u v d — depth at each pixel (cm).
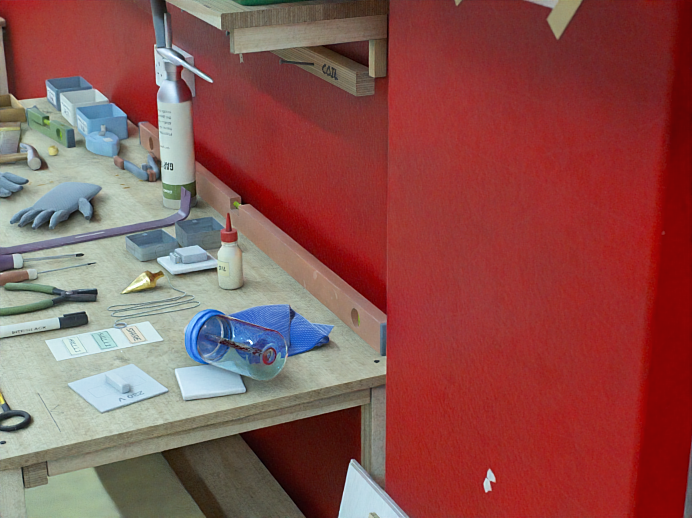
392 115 149.3
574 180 117.7
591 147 114.4
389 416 163.9
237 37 170.5
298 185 219.5
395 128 149.1
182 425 169.1
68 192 246.0
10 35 433.9
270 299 205.3
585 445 123.2
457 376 145.0
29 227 236.6
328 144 205.1
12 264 216.7
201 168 253.1
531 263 126.8
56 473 166.0
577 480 125.6
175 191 244.1
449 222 140.9
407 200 149.3
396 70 146.5
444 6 134.2
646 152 107.4
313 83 206.6
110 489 217.8
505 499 139.5
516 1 121.6
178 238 228.2
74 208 241.4
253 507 239.7
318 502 235.8
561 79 117.0
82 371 181.7
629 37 107.0
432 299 147.6
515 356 132.6
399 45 144.8
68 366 183.2
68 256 220.8
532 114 122.3
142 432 166.8
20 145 278.7
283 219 228.6
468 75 132.0
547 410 128.5
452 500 151.3
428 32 138.2
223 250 207.1
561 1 114.7
